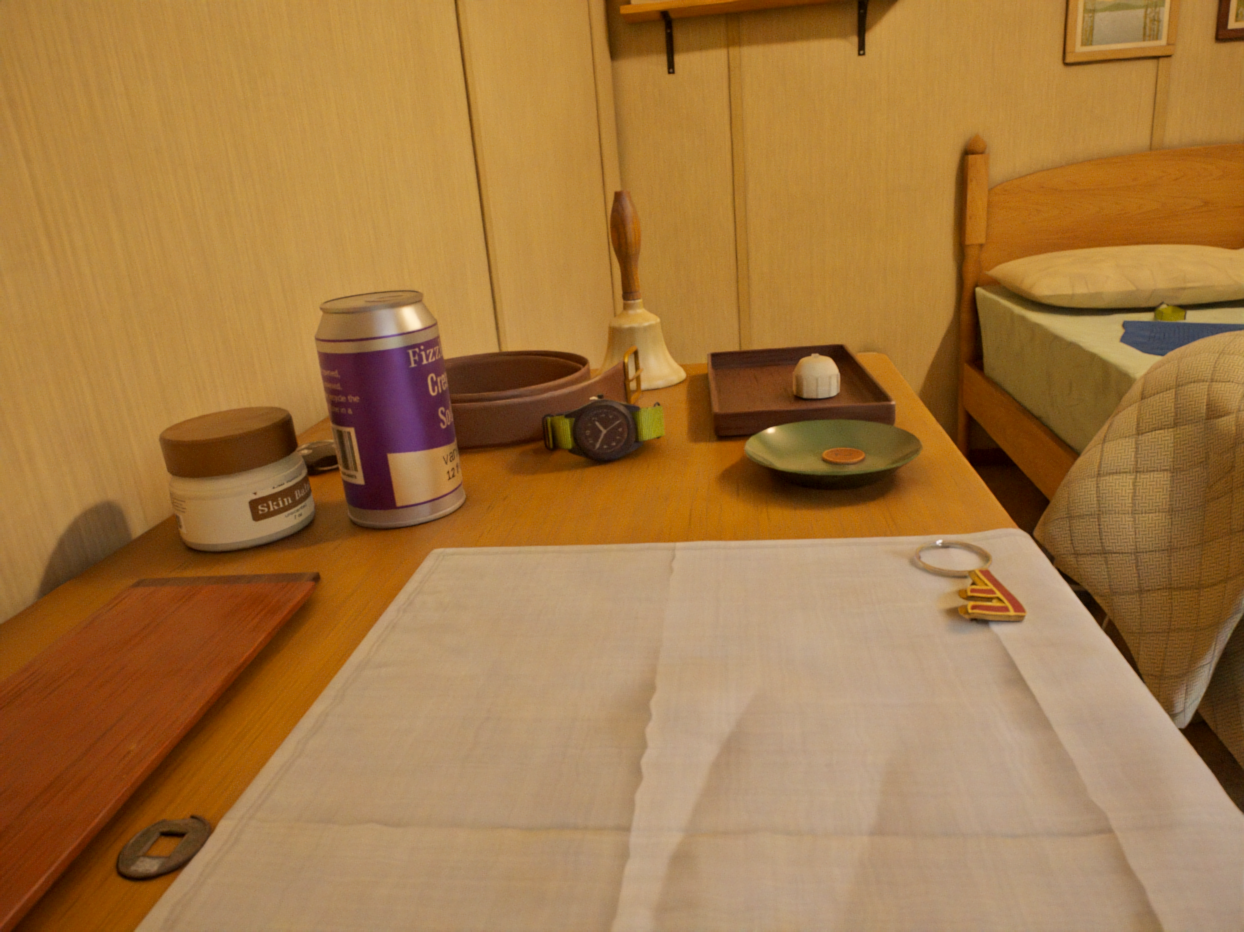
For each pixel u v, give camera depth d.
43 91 0.451
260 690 0.328
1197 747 1.493
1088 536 1.423
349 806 0.260
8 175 0.428
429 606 0.381
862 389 0.656
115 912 0.227
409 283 0.956
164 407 0.542
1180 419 1.329
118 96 0.508
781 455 0.521
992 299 2.427
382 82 0.898
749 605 0.358
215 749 0.294
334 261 0.780
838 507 0.451
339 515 0.501
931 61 2.503
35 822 0.251
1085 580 1.434
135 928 0.222
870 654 0.315
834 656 0.316
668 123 2.650
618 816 0.246
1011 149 2.556
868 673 0.304
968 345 2.711
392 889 0.227
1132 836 0.219
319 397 0.744
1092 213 2.549
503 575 0.405
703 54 2.572
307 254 0.731
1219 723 1.216
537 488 0.517
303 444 0.611
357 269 0.827
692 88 2.608
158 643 0.351
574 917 0.214
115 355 0.500
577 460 0.561
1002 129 2.540
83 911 0.228
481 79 1.255
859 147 2.607
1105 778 0.241
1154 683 1.240
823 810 0.242
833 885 0.217
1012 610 0.328
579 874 0.227
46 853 0.238
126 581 0.436
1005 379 2.410
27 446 0.435
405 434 0.460
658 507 0.472
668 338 2.878
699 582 0.381
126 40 0.515
